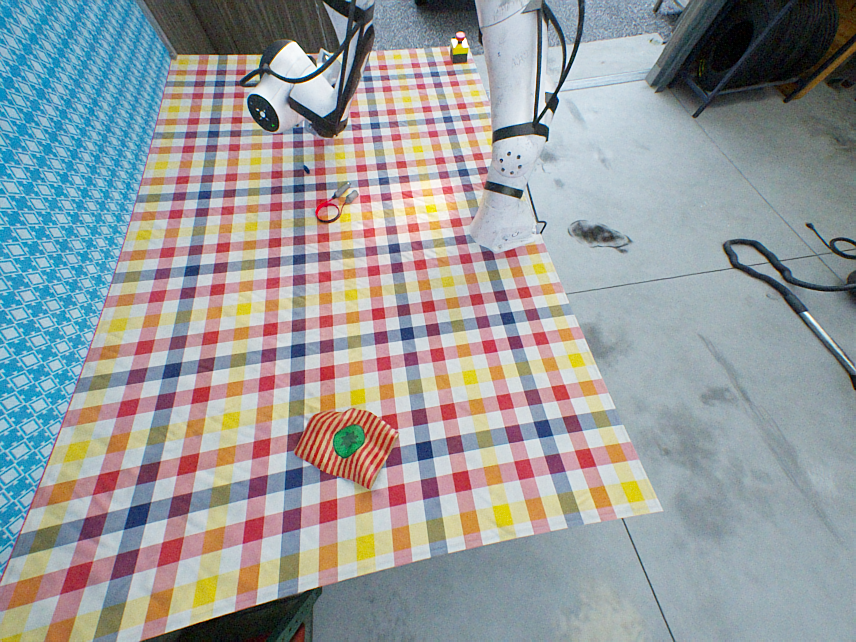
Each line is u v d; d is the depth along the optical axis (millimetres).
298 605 1062
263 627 1106
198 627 1111
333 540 619
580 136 2472
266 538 619
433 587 1249
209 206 979
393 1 3291
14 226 677
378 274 890
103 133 915
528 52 529
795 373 1674
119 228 903
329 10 543
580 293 1851
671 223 2100
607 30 3130
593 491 667
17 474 627
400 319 829
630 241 2029
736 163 2350
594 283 1884
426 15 3209
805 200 2197
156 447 685
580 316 1784
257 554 609
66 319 736
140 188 999
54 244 739
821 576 1323
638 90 2726
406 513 639
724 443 1515
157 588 590
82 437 692
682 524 1370
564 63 630
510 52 529
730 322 1791
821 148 2416
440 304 852
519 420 723
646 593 1269
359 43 568
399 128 1174
